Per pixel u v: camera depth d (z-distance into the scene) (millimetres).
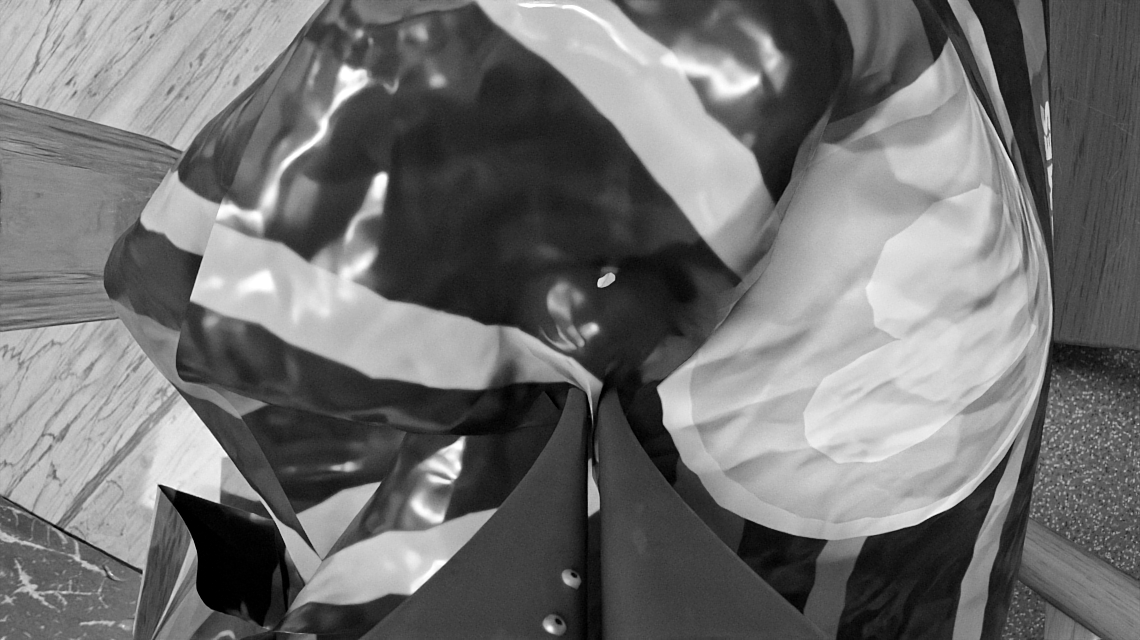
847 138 122
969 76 160
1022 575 352
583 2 98
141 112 247
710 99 97
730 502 177
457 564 84
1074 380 897
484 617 74
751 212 103
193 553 185
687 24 97
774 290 141
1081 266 475
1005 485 202
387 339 114
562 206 119
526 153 113
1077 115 467
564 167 113
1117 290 473
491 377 126
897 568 201
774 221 106
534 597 78
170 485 257
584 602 84
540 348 131
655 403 155
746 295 141
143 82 246
